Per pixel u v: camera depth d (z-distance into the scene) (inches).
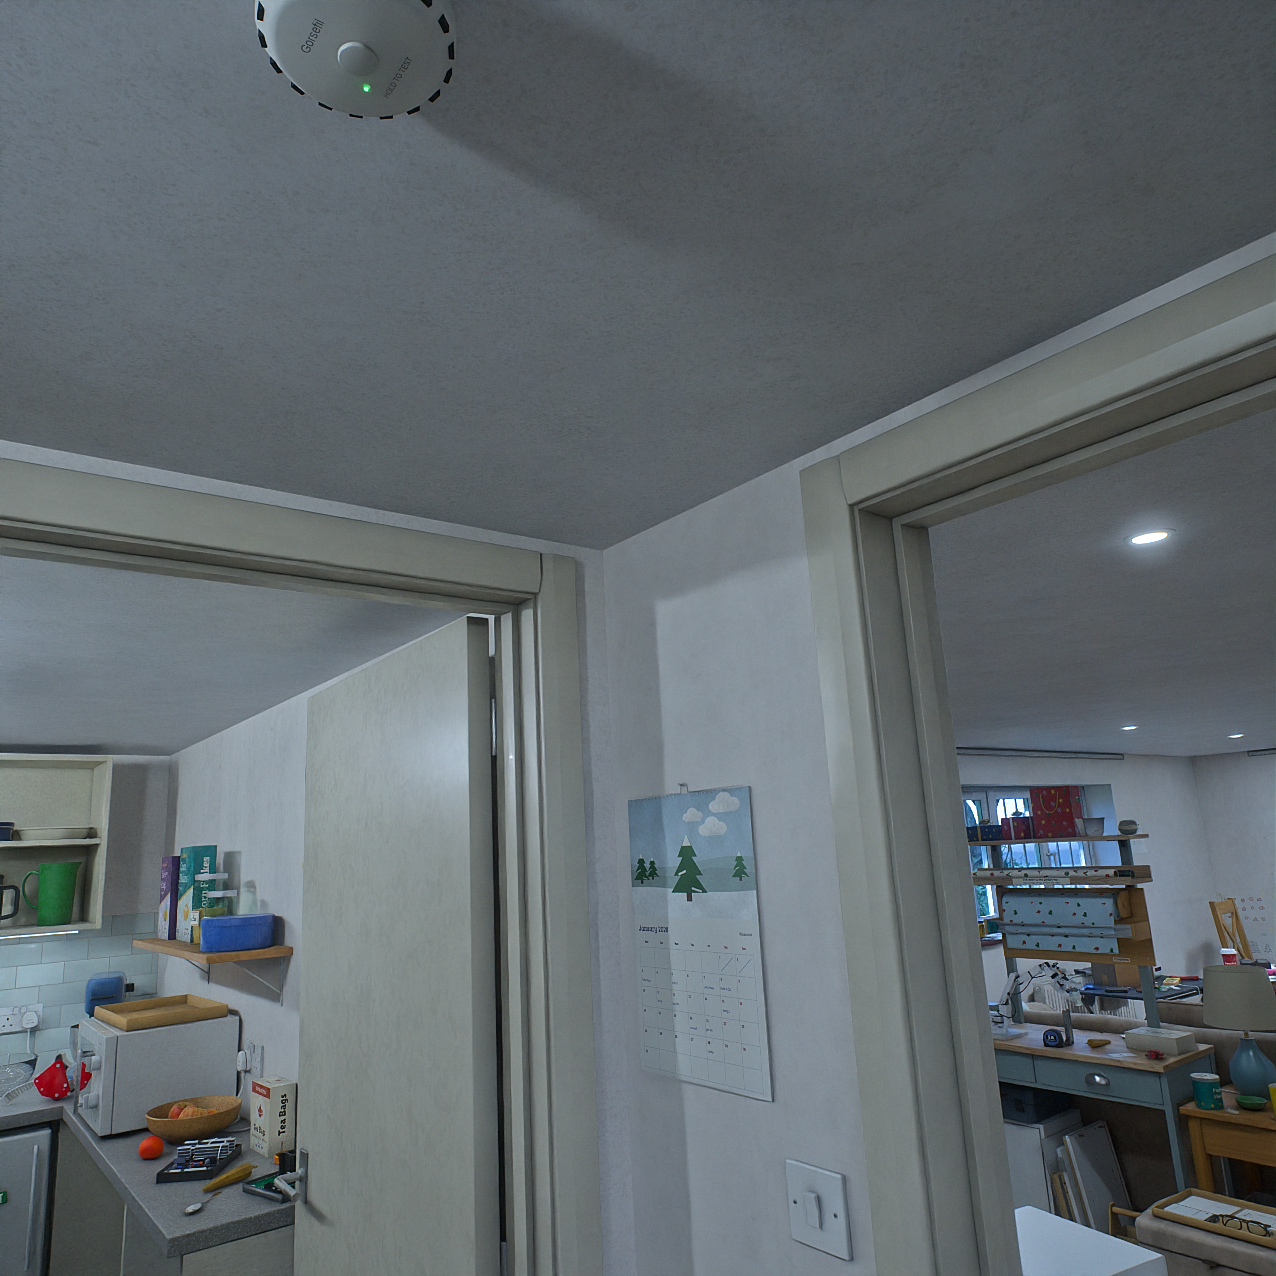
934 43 23.06
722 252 30.77
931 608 46.30
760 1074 45.49
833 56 23.29
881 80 24.11
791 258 31.28
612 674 58.61
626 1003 54.49
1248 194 29.29
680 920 51.16
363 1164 65.27
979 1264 38.68
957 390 40.49
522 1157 51.01
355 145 25.35
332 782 77.60
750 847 47.51
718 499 52.20
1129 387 34.13
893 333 36.30
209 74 22.85
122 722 118.59
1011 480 40.83
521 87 23.73
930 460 40.61
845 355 37.76
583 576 59.35
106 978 131.56
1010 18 22.47
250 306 32.35
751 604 49.34
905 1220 38.03
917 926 40.68
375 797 69.41
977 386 39.72
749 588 49.57
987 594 77.29
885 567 44.65
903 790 42.02
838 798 42.72
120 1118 101.49
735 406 41.67
